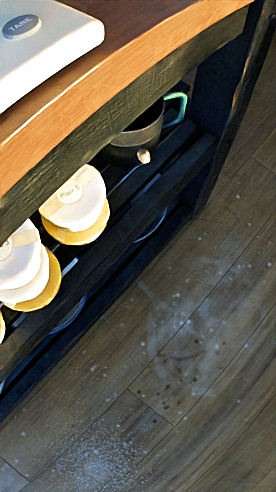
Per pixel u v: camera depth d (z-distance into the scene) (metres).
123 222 0.690
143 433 0.990
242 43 0.496
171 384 1.036
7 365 0.622
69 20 0.184
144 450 0.973
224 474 0.941
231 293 1.117
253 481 0.925
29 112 0.191
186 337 1.078
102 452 0.971
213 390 1.028
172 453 0.969
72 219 0.555
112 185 0.718
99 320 1.094
